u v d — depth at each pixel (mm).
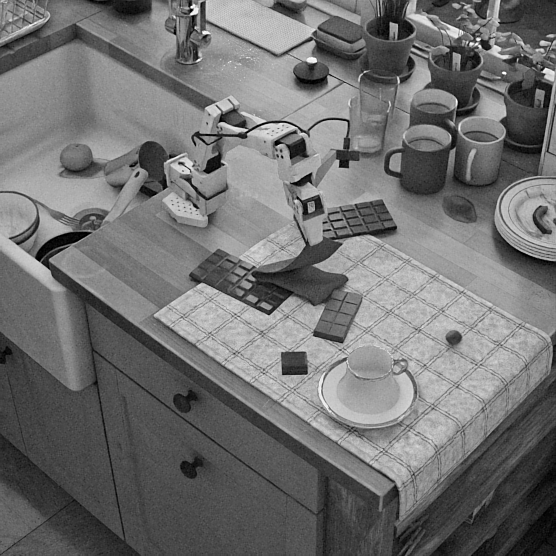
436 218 1961
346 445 1538
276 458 1676
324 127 2157
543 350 1730
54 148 2475
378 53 2260
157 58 2313
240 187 1990
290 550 1789
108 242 1845
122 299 1740
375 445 1542
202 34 2249
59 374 1944
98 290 1751
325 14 2506
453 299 1794
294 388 1616
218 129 1736
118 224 1884
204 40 2256
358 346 1694
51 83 2432
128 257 1820
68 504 2439
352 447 1536
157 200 1944
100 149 2485
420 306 1775
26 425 2314
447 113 2057
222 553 1969
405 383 1610
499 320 1762
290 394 1606
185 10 2240
